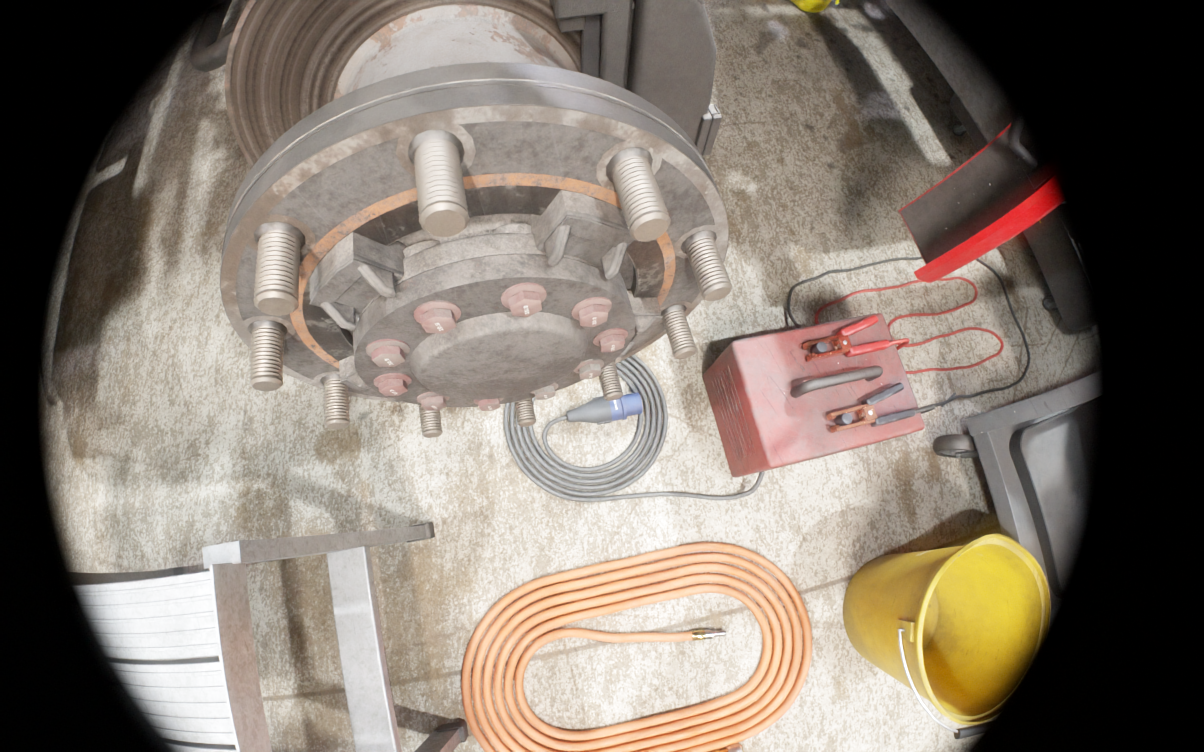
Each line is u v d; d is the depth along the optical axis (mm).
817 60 1209
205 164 1131
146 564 865
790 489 904
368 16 318
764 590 841
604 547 879
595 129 221
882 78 1198
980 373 963
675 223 305
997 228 534
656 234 239
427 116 195
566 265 281
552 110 206
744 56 1207
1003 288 1016
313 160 201
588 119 215
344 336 351
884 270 1029
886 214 1070
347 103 202
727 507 896
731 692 809
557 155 232
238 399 958
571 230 260
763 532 883
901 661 638
